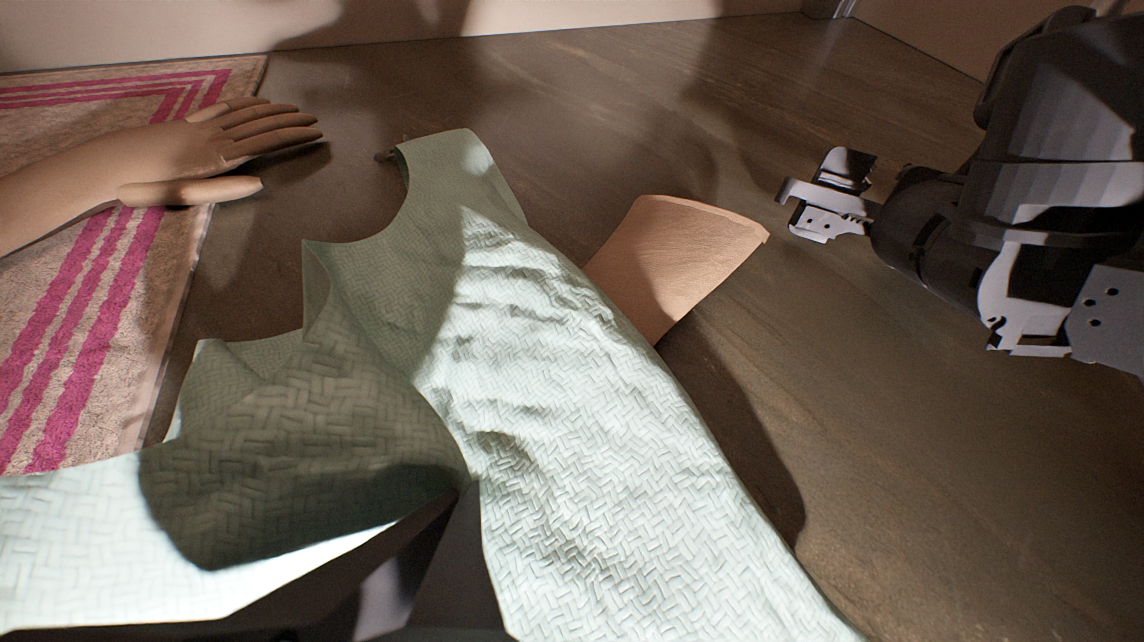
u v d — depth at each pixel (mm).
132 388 211
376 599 72
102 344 227
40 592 80
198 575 86
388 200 317
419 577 86
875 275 286
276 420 88
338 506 94
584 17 545
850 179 254
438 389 187
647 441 141
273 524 89
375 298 209
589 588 123
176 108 383
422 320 209
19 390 209
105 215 290
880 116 430
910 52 542
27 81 405
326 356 96
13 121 360
